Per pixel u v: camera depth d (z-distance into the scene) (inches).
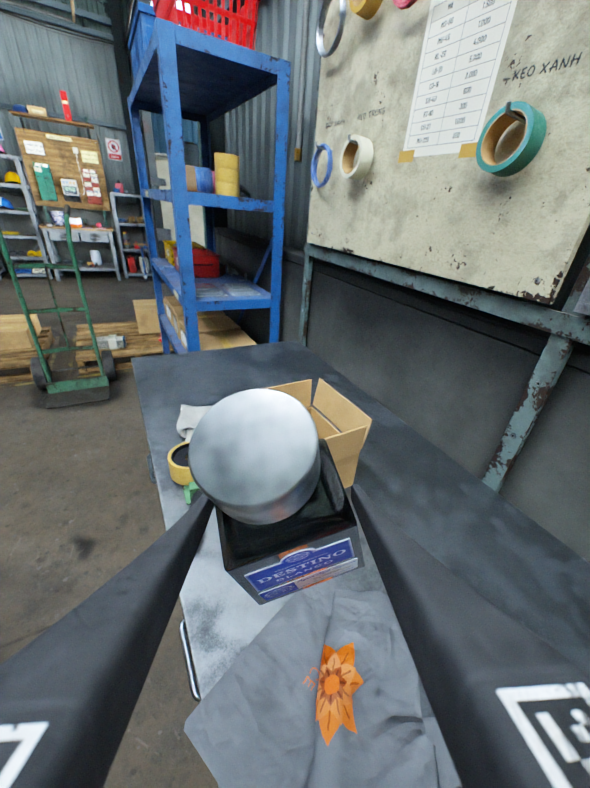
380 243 36.73
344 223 41.60
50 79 183.25
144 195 77.99
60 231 192.54
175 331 86.10
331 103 39.83
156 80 59.34
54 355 114.92
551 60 20.90
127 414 88.57
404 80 30.47
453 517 27.31
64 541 55.47
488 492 30.26
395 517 26.76
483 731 2.08
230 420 4.09
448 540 25.28
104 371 108.06
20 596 47.55
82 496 63.85
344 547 6.46
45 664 2.37
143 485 67.62
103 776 2.28
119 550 54.97
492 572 23.26
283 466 3.71
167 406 37.80
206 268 72.24
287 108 48.92
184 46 40.82
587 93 19.70
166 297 92.24
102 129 202.67
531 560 24.40
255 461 3.76
